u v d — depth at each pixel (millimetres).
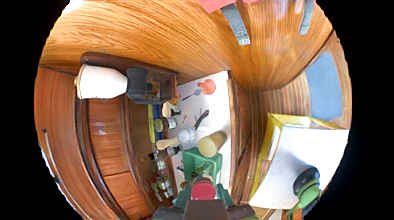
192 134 435
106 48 130
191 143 462
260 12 79
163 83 393
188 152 366
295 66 231
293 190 117
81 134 193
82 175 99
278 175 229
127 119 391
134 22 98
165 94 379
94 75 132
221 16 109
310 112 484
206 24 130
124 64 200
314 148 127
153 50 192
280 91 773
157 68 269
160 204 460
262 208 570
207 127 392
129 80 224
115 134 356
